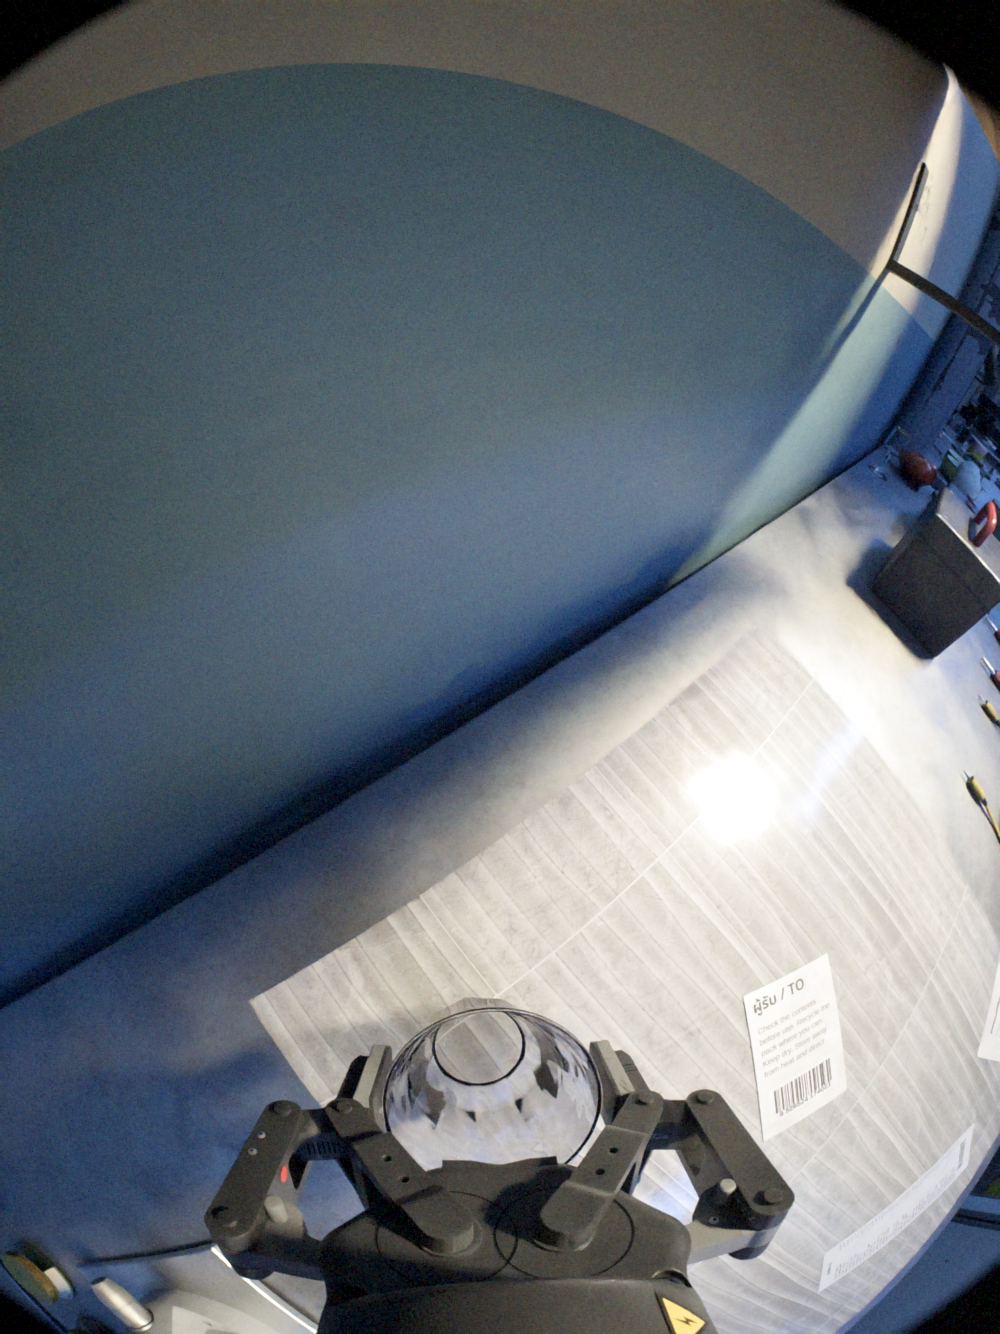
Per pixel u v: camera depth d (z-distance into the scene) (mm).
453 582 201
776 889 240
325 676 193
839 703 318
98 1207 83
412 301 88
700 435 231
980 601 281
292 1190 66
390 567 167
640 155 68
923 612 351
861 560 428
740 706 307
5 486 56
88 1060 149
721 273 127
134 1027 170
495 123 51
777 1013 198
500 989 210
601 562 285
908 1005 187
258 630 146
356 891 232
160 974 191
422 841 250
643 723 297
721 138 64
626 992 210
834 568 410
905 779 284
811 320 190
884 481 578
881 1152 123
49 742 109
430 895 234
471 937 223
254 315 70
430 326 97
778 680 322
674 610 350
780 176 82
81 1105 129
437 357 107
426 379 111
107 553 88
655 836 257
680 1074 183
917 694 332
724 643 338
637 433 194
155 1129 137
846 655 346
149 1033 171
